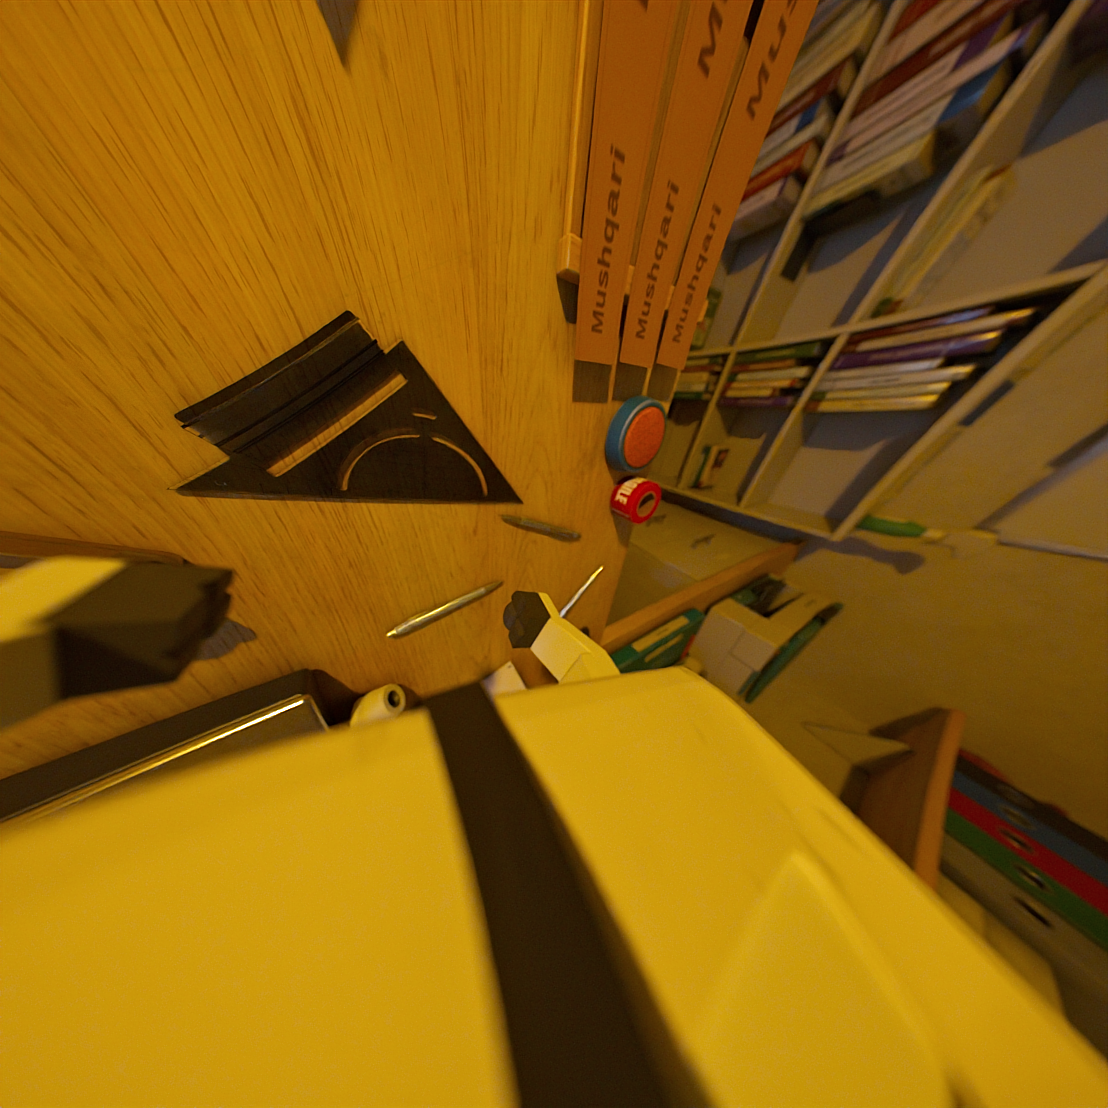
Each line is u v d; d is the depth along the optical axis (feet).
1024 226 2.922
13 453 0.485
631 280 0.765
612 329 0.784
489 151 0.574
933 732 3.375
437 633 1.031
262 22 0.450
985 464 3.138
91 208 0.438
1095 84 2.802
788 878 0.197
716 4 0.653
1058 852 2.636
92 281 0.452
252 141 0.463
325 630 0.800
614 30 0.580
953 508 3.283
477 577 1.008
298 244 0.502
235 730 0.661
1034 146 2.912
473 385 0.706
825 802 0.239
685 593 2.602
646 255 0.757
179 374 0.500
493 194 0.595
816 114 3.159
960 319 2.659
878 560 3.688
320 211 0.501
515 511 0.961
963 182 2.707
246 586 0.662
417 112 0.521
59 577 0.175
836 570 3.969
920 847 2.420
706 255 0.861
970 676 3.492
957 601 3.400
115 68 0.423
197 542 0.593
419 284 0.582
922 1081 0.165
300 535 0.662
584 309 0.720
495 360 0.708
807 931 0.180
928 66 2.782
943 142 2.875
